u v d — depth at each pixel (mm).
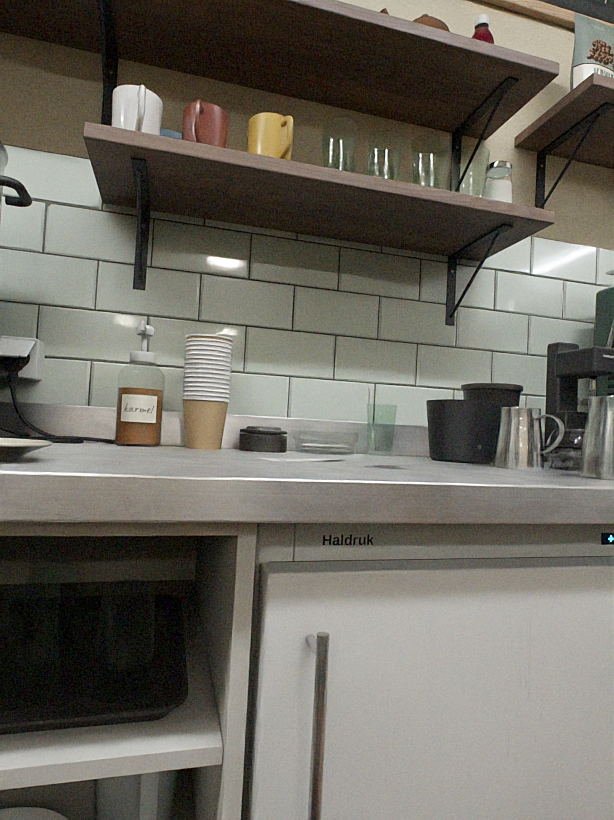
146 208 1017
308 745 485
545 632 557
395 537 568
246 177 881
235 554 492
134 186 936
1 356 865
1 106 976
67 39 987
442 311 1205
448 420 937
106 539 973
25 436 948
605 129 1181
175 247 1049
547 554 619
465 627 532
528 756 547
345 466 666
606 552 642
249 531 488
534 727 550
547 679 556
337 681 494
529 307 1268
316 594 491
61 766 451
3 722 471
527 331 1267
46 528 442
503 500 515
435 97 1100
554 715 557
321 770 443
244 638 484
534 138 1230
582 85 1062
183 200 983
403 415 1172
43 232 988
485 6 1263
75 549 958
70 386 990
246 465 593
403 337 1177
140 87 808
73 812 708
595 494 545
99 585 944
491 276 1242
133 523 461
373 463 771
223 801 475
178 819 706
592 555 636
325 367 1126
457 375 1211
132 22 937
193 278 1056
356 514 474
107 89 970
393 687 509
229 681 480
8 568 928
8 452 475
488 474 653
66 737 488
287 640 483
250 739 521
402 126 1195
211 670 632
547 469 858
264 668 477
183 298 1050
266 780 474
